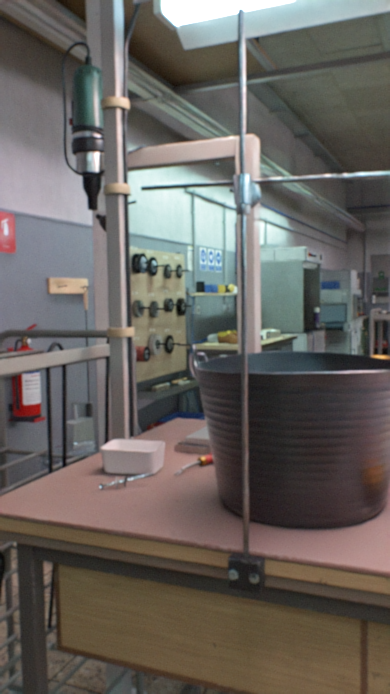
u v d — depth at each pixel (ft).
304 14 4.003
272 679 2.928
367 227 42.150
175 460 4.119
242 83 2.436
